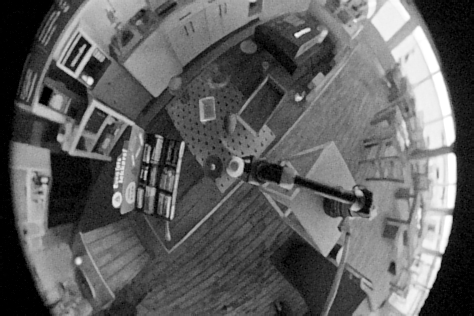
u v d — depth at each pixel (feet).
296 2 6.656
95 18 1.688
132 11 2.806
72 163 4.111
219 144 2.342
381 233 5.063
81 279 1.890
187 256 5.244
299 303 4.900
